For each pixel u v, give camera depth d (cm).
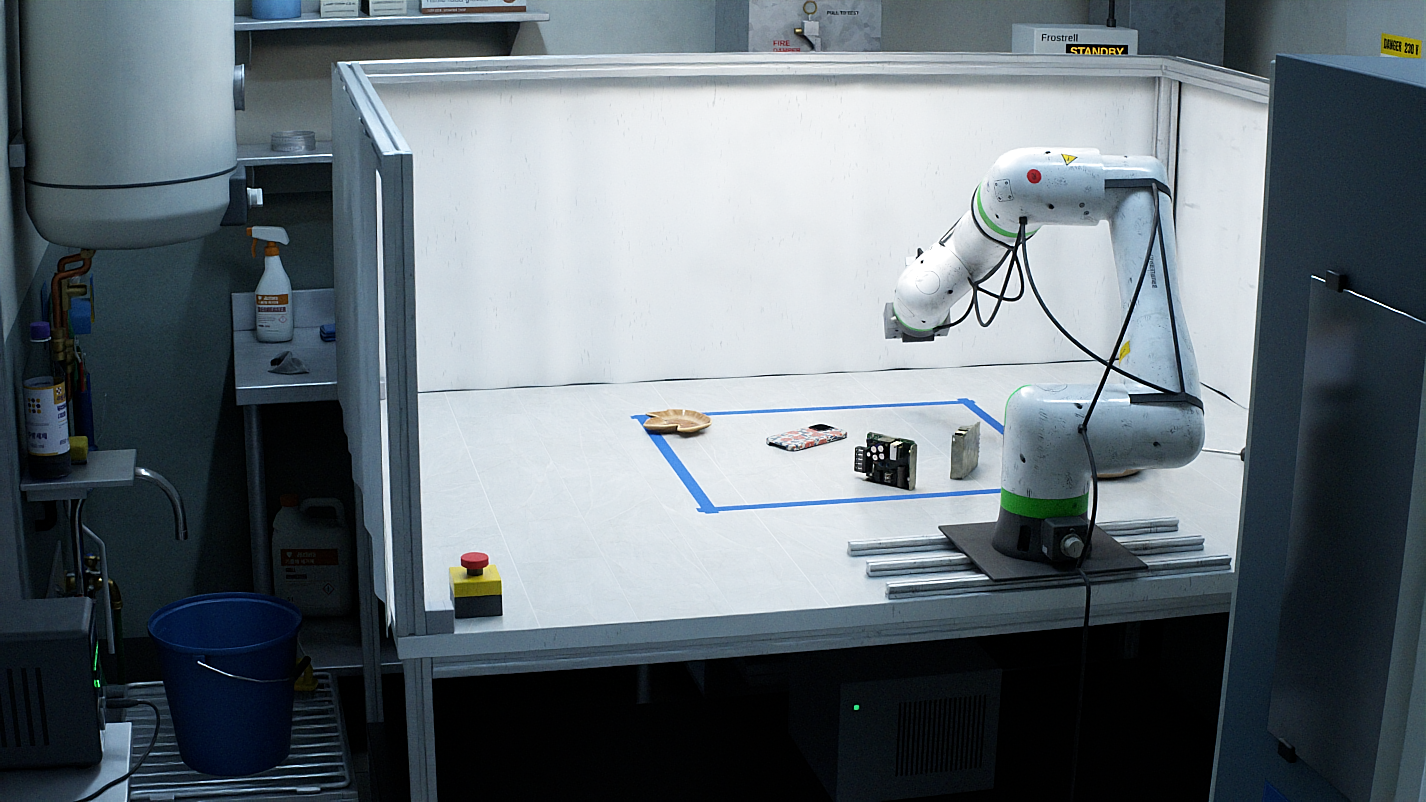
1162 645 455.4
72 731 181.4
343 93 330.7
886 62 400.0
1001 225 320.3
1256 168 384.9
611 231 399.8
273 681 352.7
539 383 405.1
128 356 461.9
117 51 321.6
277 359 431.4
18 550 318.2
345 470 481.9
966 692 375.8
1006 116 412.9
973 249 346.2
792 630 286.8
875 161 409.0
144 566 475.7
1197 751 398.3
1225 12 498.1
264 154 438.2
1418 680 129.5
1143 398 296.6
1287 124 168.9
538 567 301.9
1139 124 420.3
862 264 413.4
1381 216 155.0
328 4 434.2
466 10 442.3
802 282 411.6
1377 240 155.8
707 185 402.0
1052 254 423.5
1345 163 159.9
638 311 405.9
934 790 379.9
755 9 426.4
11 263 330.1
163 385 465.7
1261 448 177.2
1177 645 447.7
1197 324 414.3
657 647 283.8
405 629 273.5
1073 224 315.4
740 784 385.0
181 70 327.9
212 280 462.3
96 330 458.4
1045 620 297.8
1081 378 416.4
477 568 281.1
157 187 330.0
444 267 394.8
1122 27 434.4
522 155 392.4
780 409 390.0
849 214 410.5
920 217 414.2
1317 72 163.1
